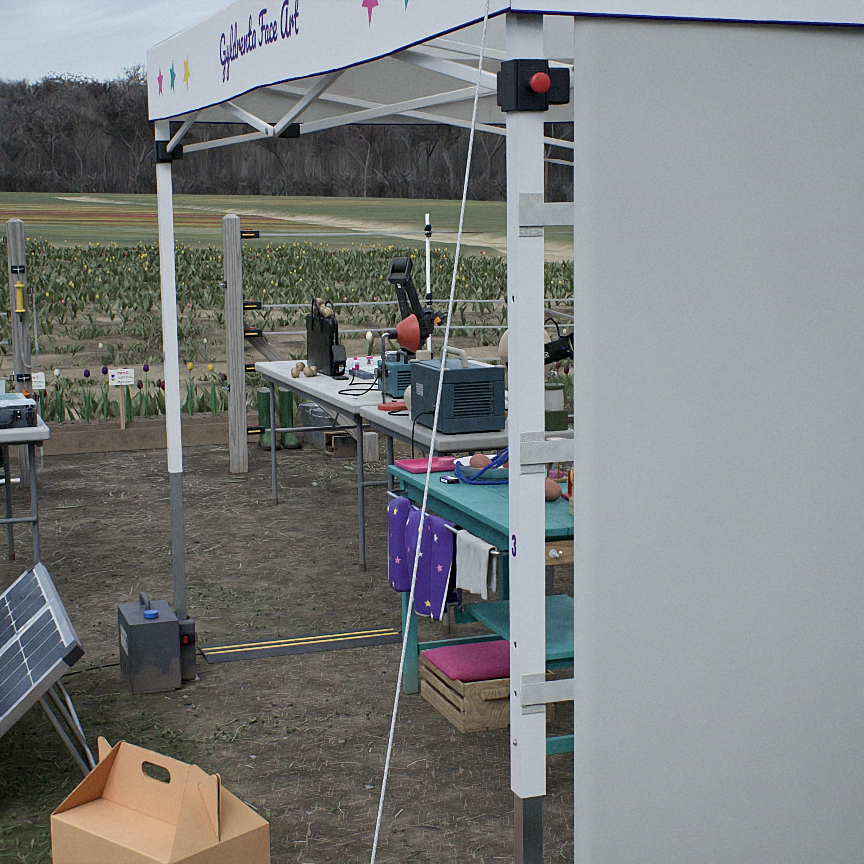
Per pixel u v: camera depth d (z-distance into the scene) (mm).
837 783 2503
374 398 6657
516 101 2176
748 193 2308
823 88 2327
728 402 2346
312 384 7186
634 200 2250
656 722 2380
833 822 2512
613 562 2319
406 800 4168
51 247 34005
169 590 6440
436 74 5318
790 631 2435
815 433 2402
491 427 5652
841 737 2494
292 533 7499
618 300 2264
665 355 2301
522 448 2252
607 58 2207
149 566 6866
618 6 2197
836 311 2384
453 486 4620
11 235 8590
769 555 2405
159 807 3363
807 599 2437
